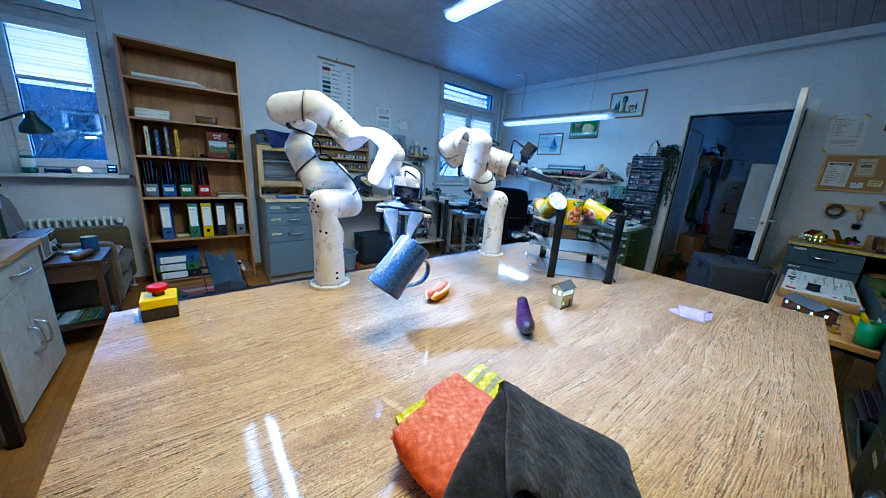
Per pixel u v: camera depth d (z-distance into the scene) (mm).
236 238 3322
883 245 2353
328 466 412
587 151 4416
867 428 1401
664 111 3652
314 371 597
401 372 612
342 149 3826
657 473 433
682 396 596
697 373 673
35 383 1418
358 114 3855
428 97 4421
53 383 1610
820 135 2752
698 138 4612
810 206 2845
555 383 611
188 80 2790
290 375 581
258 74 3124
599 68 3916
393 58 3965
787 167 2899
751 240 5854
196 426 457
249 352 640
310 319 791
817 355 780
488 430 401
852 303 1317
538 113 4961
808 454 479
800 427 534
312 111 854
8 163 2282
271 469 403
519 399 432
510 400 427
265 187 3362
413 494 385
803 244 2534
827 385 658
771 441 501
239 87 2794
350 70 3668
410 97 4245
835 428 536
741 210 3861
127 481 373
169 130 2789
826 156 2728
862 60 2530
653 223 3791
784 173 2735
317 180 944
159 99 2701
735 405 580
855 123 2593
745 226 3850
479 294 1027
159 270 2754
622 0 2392
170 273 2803
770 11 2371
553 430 416
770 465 456
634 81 3861
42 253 1713
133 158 2472
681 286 1247
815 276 1715
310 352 655
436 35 3284
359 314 835
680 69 3490
